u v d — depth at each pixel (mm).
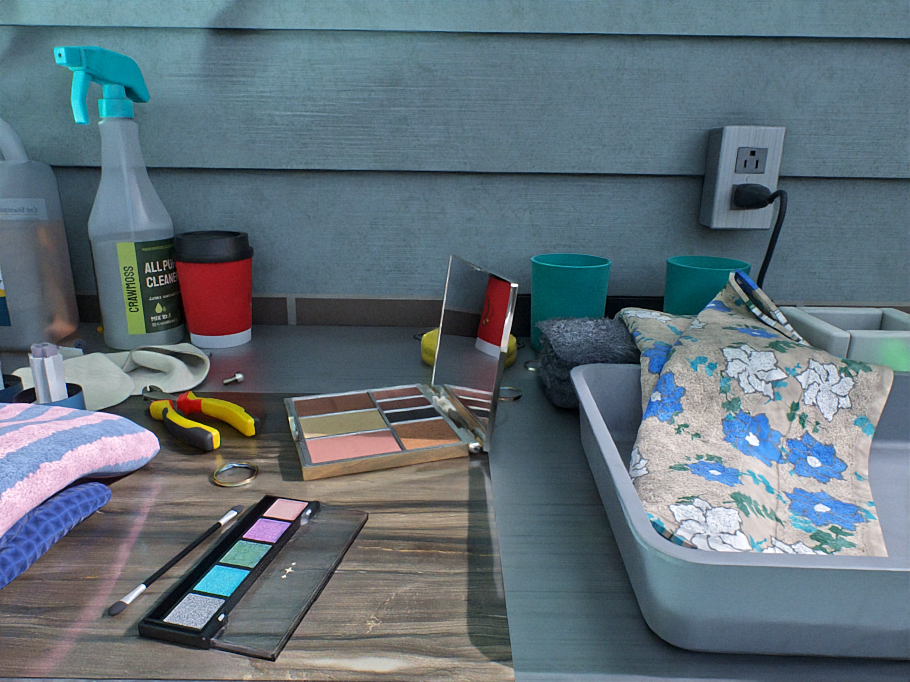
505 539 380
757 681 282
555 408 570
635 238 793
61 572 344
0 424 389
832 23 718
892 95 745
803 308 646
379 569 350
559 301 682
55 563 351
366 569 350
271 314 817
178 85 744
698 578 276
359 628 308
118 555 359
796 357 480
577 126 753
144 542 371
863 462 452
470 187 780
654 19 717
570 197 782
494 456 481
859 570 264
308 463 441
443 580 342
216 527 380
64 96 746
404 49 735
